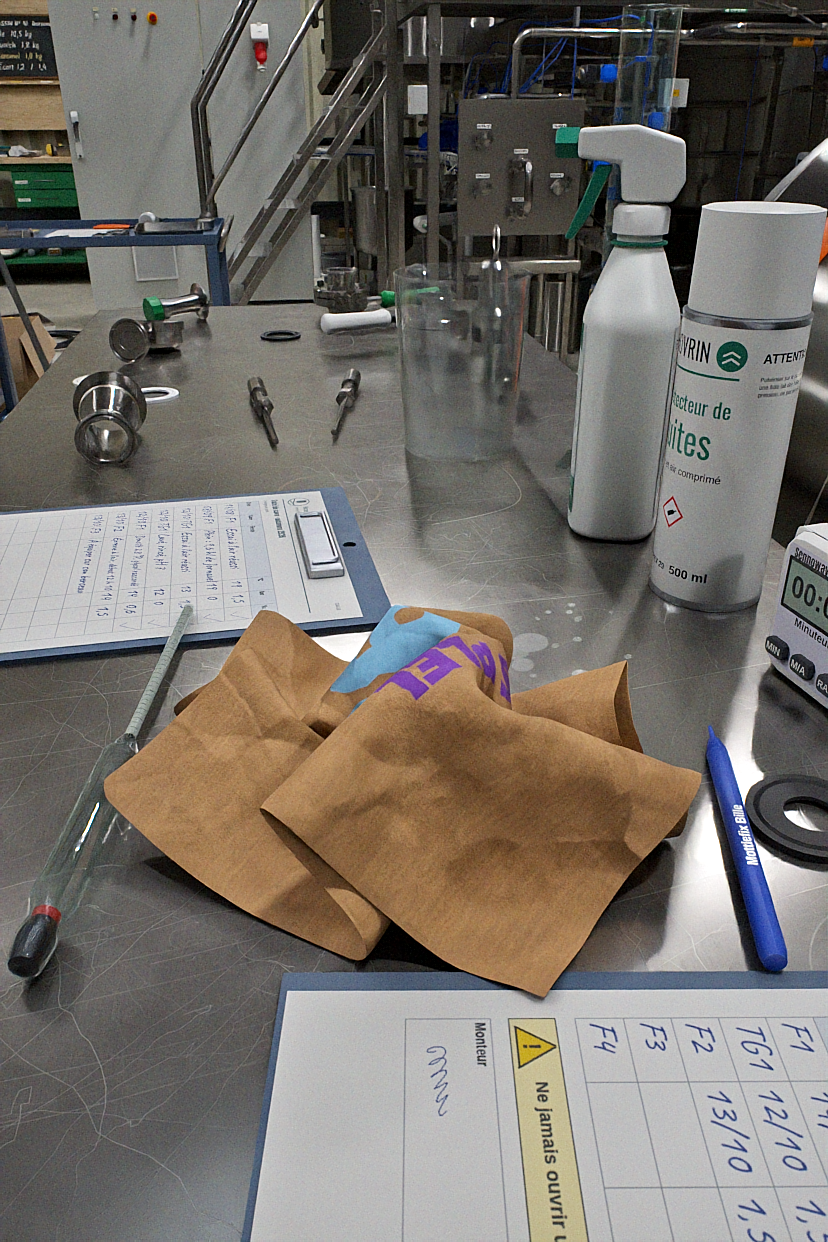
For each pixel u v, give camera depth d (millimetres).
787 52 5536
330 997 307
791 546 465
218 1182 257
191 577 586
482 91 5658
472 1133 266
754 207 470
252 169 5738
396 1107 273
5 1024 302
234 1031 300
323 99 7514
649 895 352
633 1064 285
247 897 346
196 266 5914
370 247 5791
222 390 999
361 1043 292
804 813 393
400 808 316
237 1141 267
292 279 6071
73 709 462
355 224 5802
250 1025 301
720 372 491
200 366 1095
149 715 458
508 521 676
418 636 378
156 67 5362
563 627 536
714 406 500
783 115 5686
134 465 785
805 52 5518
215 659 505
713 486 519
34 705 465
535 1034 294
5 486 741
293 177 4711
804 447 877
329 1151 261
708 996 307
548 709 378
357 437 853
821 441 855
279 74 4498
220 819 360
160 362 1113
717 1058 287
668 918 342
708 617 547
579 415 619
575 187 4137
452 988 311
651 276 578
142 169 5563
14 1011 306
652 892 353
